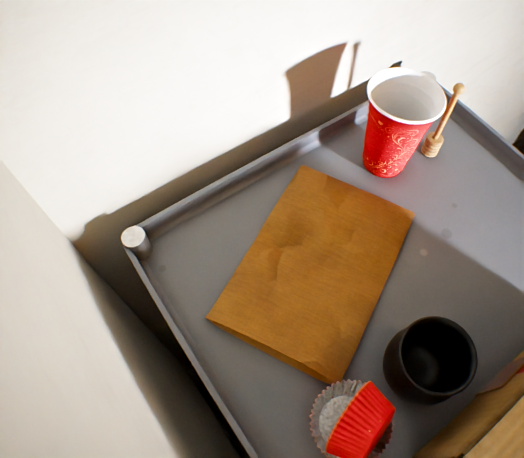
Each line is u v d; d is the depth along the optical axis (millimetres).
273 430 357
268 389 374
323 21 416
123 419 239
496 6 595
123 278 567
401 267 430
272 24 381
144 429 272
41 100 303
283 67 436
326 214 449
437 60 619
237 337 397
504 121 1110
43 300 227
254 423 360
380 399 311
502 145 490
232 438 991
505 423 265
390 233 438
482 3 565
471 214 461
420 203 468
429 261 433
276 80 446
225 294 411
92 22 281
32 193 365
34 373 157
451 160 498
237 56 388
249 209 467
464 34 605
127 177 425
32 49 269
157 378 477
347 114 506
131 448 218
